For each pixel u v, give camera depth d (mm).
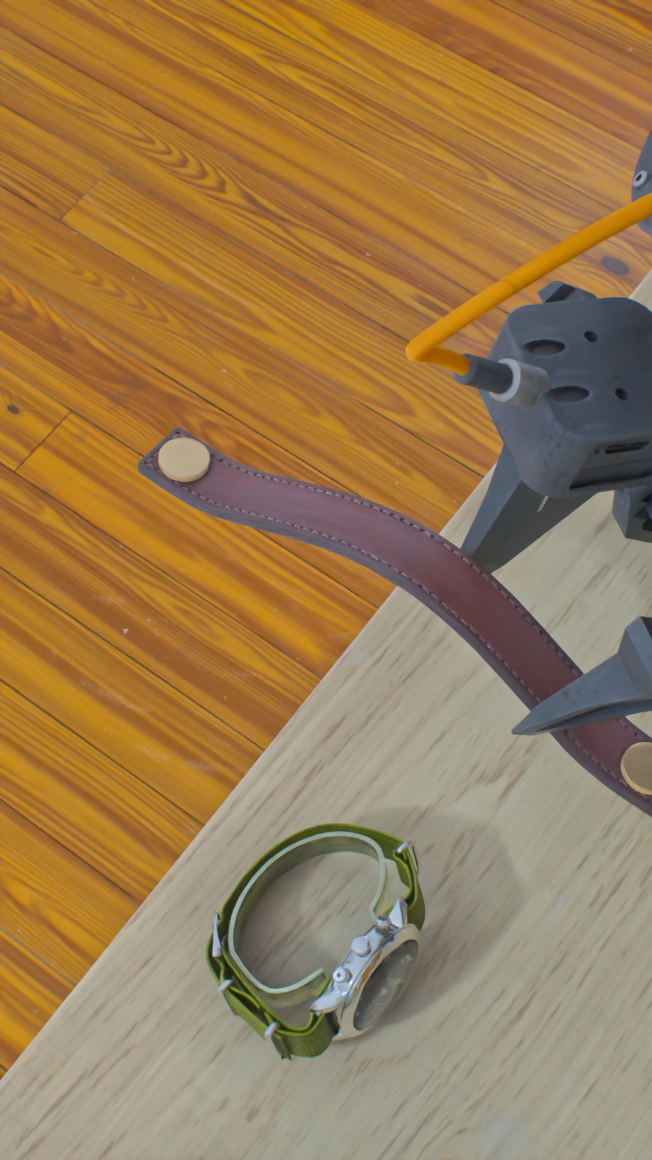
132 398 1736
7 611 1629
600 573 642
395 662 627
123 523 1669
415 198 1843
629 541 648
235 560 1647
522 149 1869
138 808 1534
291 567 1641
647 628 494
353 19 1965
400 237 1819
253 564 1644
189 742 1562
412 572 564
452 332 403
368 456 1696
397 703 620
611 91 1904
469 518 654
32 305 1793
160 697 1583
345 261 1807
